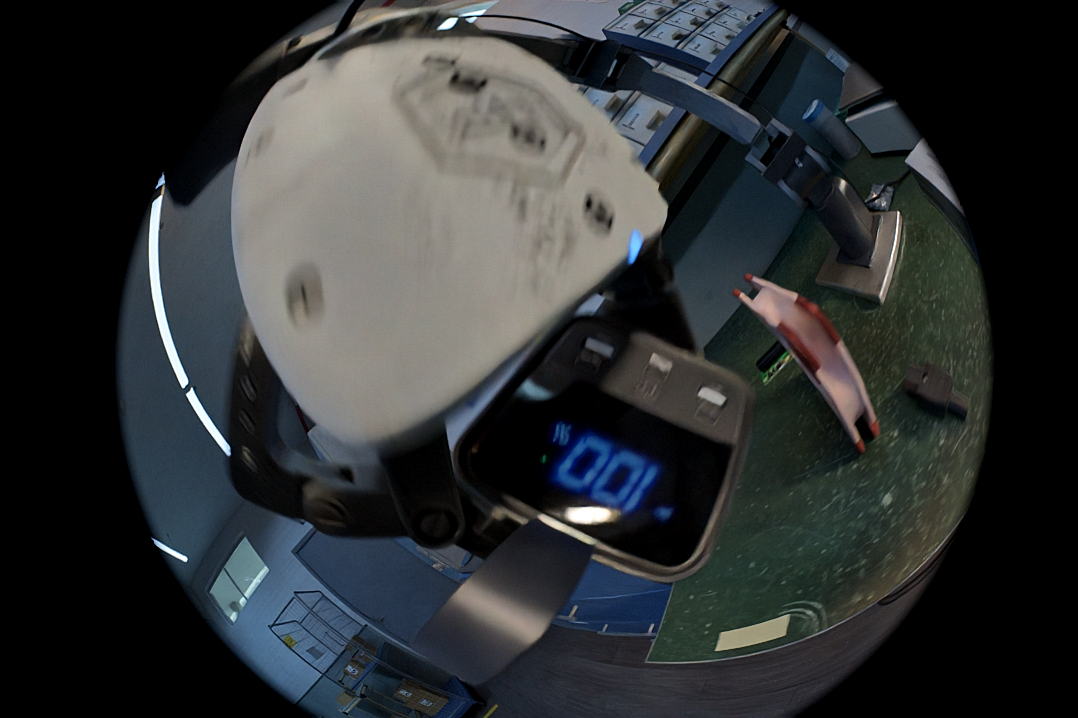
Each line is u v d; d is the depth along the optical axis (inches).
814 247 10.42
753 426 10.45
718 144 13.61
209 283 15.50
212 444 24.09
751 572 4.86
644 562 2.23
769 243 16.40
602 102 10.17
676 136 9.89
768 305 5.43
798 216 13.57
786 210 13.96
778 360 10.65
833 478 4.33
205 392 21.45
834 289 7.77
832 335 3.23
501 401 3.52
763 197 14.51
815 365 3.62
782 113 7.50
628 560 2.26
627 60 4.90
